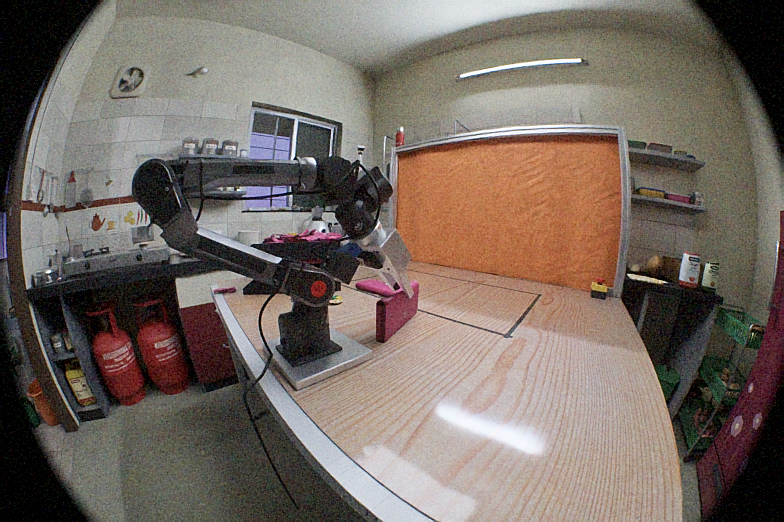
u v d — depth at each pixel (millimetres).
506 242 1153
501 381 345
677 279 752
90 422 362
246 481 617
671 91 621
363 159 2527
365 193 421
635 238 1130
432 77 1961
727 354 507
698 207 640
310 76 1804
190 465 568
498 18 1174
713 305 492
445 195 1371
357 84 2242
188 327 1003
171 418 780
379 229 440
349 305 700
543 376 344
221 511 425
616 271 773
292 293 335
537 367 373
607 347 402
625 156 652
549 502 126
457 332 537
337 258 410
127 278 695
